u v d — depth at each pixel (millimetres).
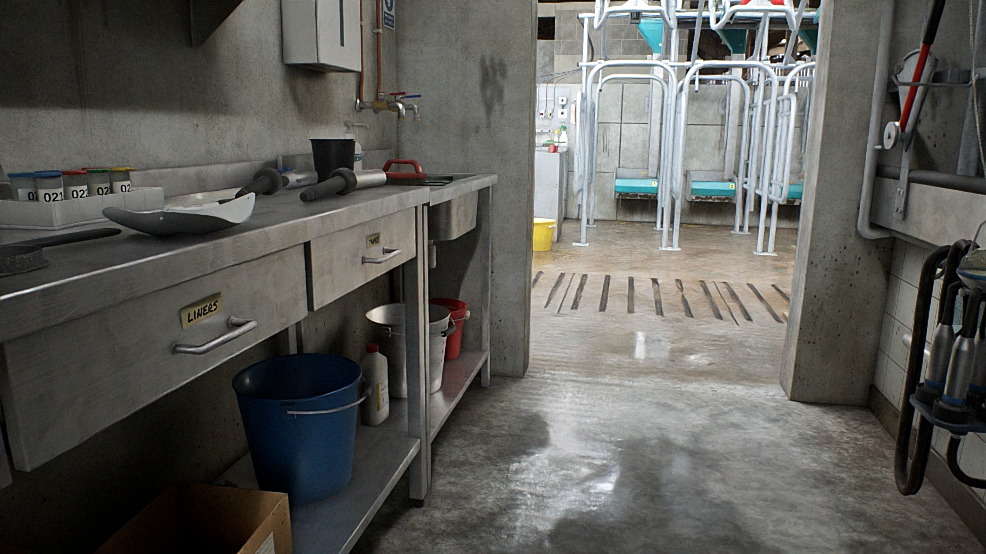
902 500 1777
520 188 2529
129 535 1064
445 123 2535
